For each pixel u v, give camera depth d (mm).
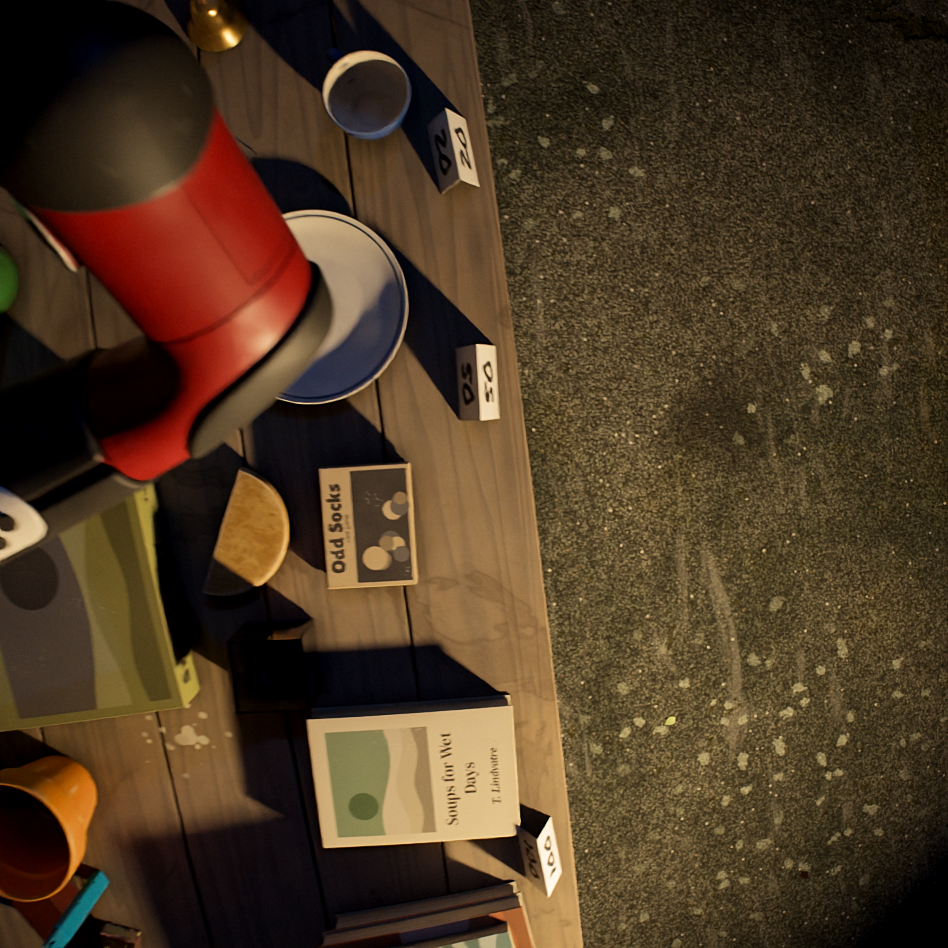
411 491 864
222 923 922
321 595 887
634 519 1637
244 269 341
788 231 1590
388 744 868
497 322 864
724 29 1550
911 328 1612
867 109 1569
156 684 830
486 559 887
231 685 895
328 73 777
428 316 862
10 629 822
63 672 827
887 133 1574
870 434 1631
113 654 826
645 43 1550
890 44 1556
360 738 867
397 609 890
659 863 1708
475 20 1541
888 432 1631
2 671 826
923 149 1578
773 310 1604
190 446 392
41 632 823
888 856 1721
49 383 394
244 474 845
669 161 1574
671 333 1605
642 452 1625
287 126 841
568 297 1595
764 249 1593
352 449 874
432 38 835
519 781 911
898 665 1678
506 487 880
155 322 346
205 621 887
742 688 1674
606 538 1639
